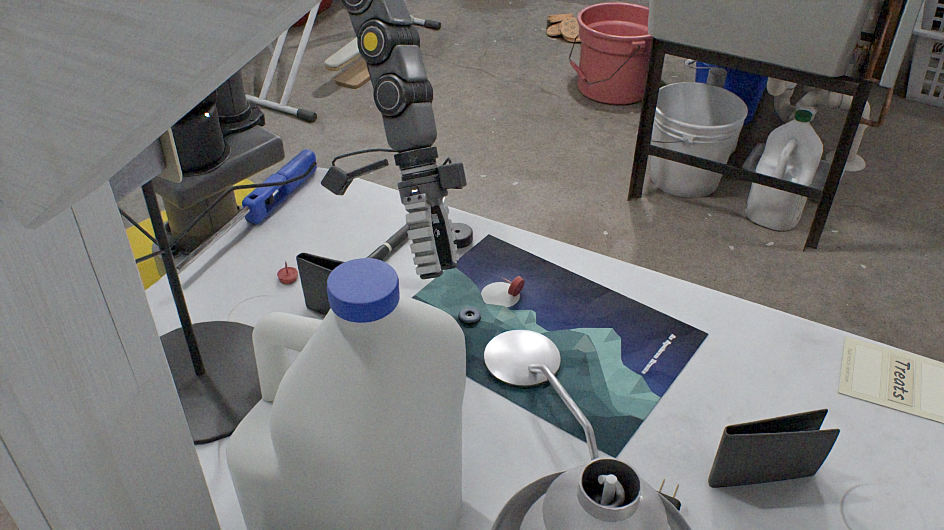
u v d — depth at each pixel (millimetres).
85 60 250
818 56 1888
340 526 559
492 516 724
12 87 278
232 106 1180
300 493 553
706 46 2004
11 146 301
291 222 1057
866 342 893
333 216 1067
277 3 201
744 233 2277
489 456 774
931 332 1975
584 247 2223
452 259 896
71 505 443
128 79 246
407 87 831
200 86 243
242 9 208
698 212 2352
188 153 1085
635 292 956
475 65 3064
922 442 788
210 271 980
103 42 241
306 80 2963
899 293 2086
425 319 553
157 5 222
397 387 521
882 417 812
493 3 3528
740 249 2221
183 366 844
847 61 1874
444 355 562
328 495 535
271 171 2500
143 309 447
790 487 748
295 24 3306
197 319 916
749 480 746
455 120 2746
